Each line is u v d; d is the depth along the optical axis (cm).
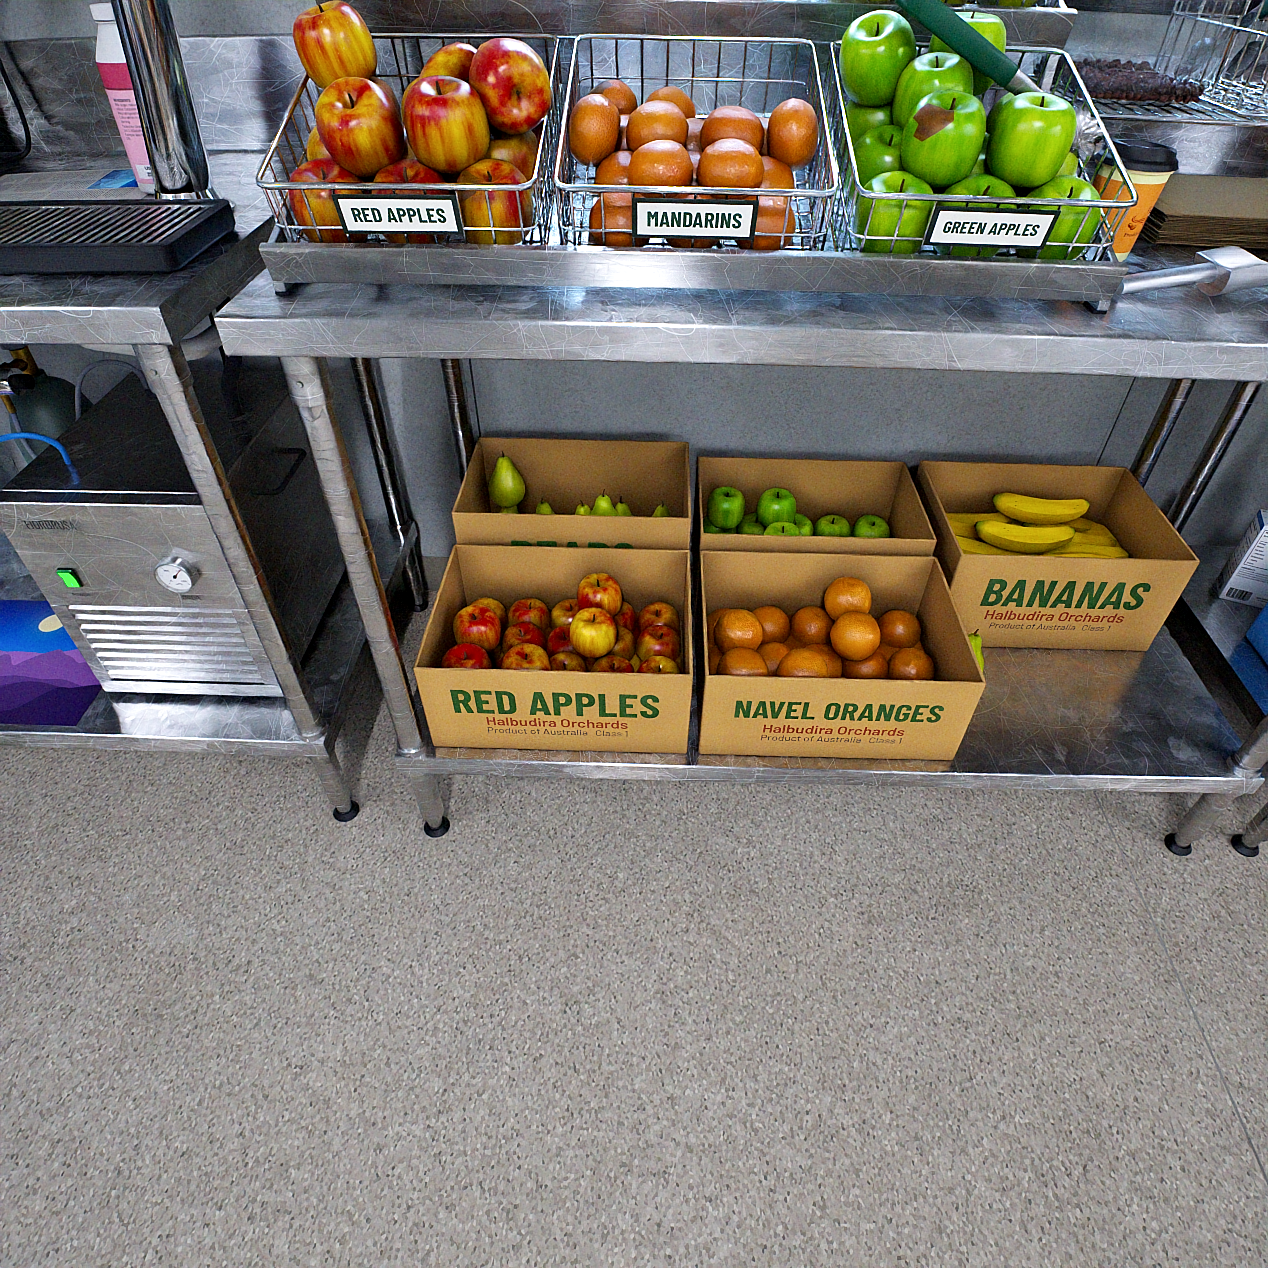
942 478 150.0
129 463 110.4
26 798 140.4
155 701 128.6
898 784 122.1
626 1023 113.9
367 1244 94.2
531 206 73.6
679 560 132.8
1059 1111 105.6
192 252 83.2
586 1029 113.2
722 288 75.1
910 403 149.5
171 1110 104.4
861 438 154.7
